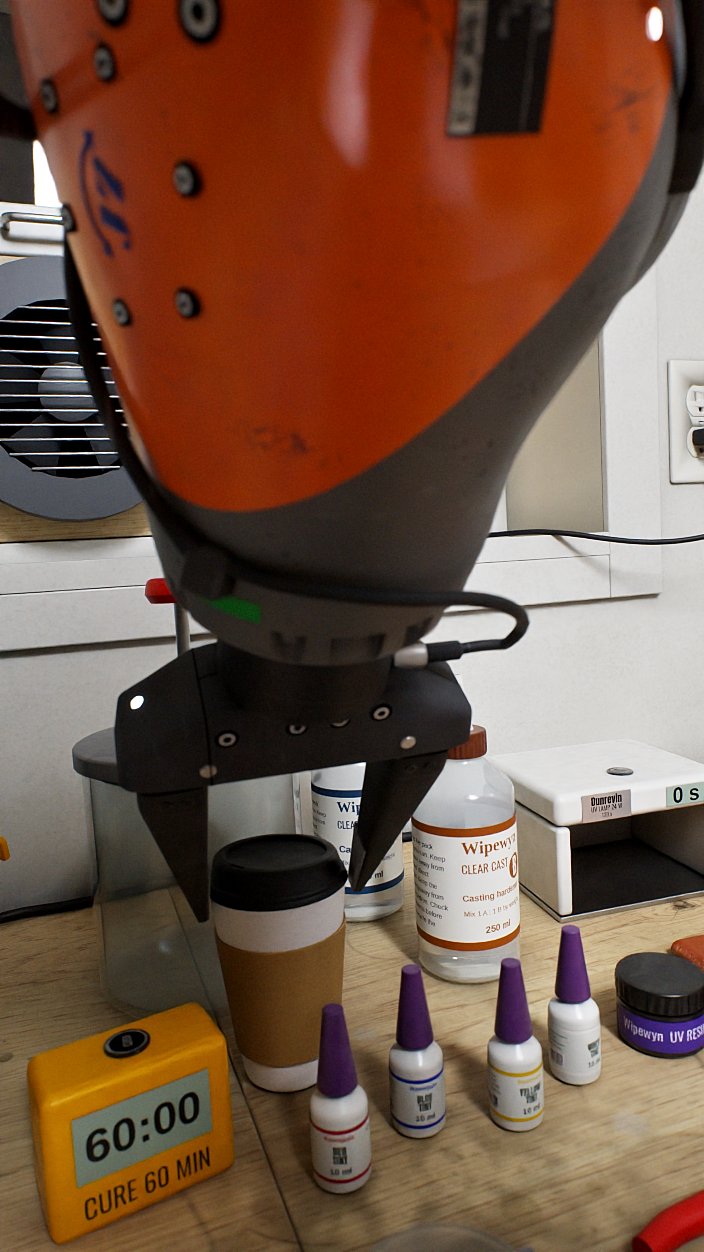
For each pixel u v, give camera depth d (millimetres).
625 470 744
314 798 549
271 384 159
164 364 168
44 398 697
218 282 147
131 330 169
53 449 725
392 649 229
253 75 122
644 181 159
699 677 800
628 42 138
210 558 198
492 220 141
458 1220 300
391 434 169
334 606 207
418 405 165
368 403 162
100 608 591
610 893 557
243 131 127
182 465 188
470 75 124
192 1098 318
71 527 748
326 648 220
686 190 194
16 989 482
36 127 168
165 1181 314
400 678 289
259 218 135
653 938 500
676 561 782
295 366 155
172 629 610
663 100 155
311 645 218
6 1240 302
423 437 172
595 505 758
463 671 708
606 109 140
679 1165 320
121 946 529
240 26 119
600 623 755
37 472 689
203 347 159
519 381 174
